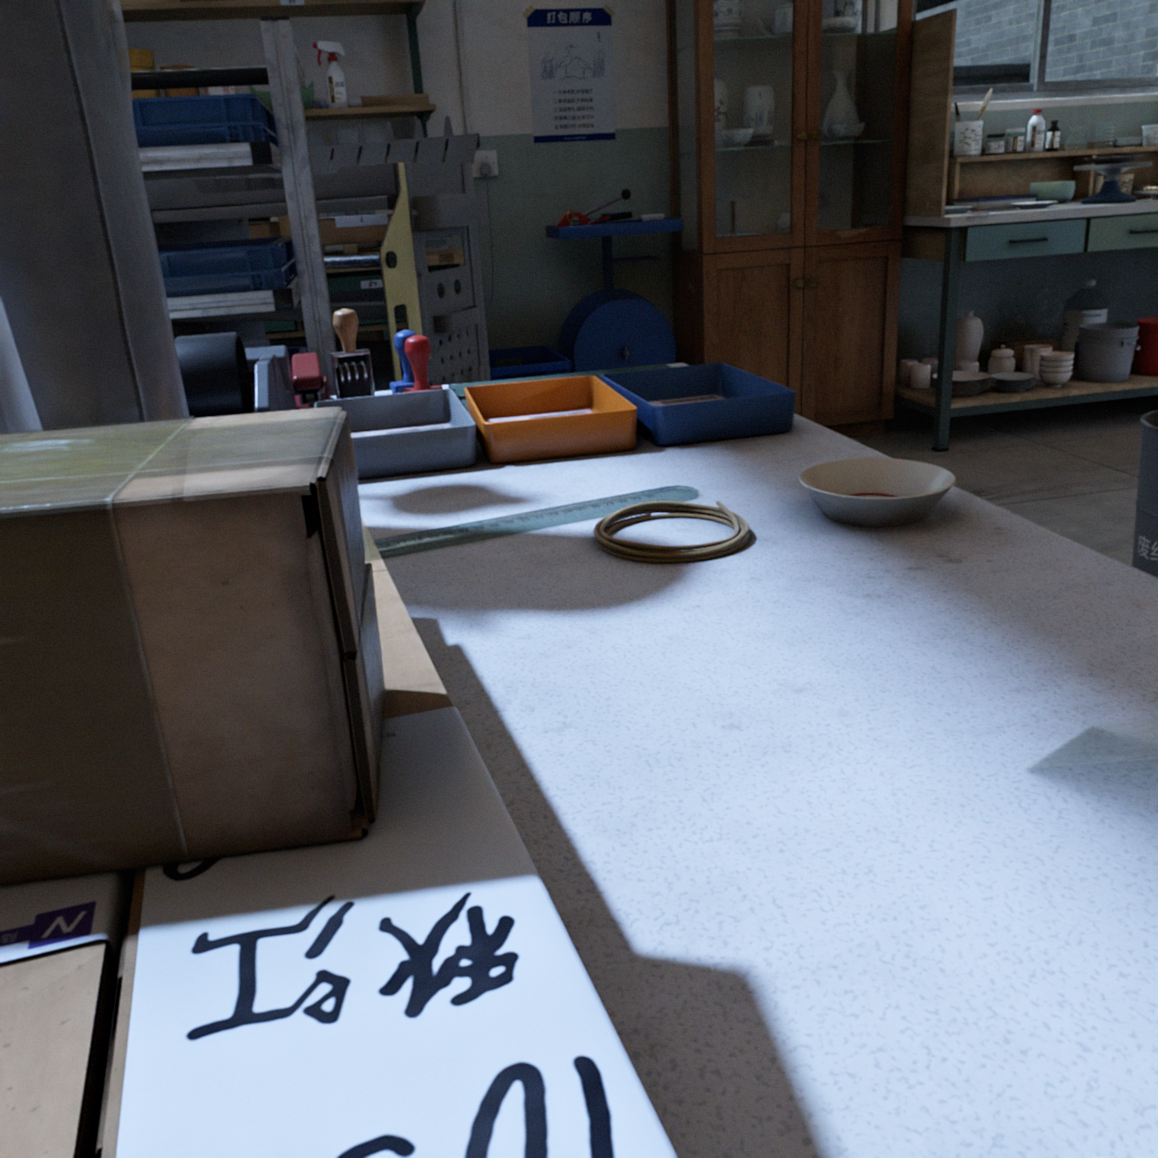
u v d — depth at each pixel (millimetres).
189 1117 149
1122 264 4378
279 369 851
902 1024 257
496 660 471
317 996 170
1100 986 265
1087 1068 241
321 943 183
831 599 515
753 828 338
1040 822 332
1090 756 366
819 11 3435
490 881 196
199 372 772
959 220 3459
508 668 462
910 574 541
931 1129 228
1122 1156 219
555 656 471
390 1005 168
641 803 355
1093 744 374
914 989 267
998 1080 239
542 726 410
